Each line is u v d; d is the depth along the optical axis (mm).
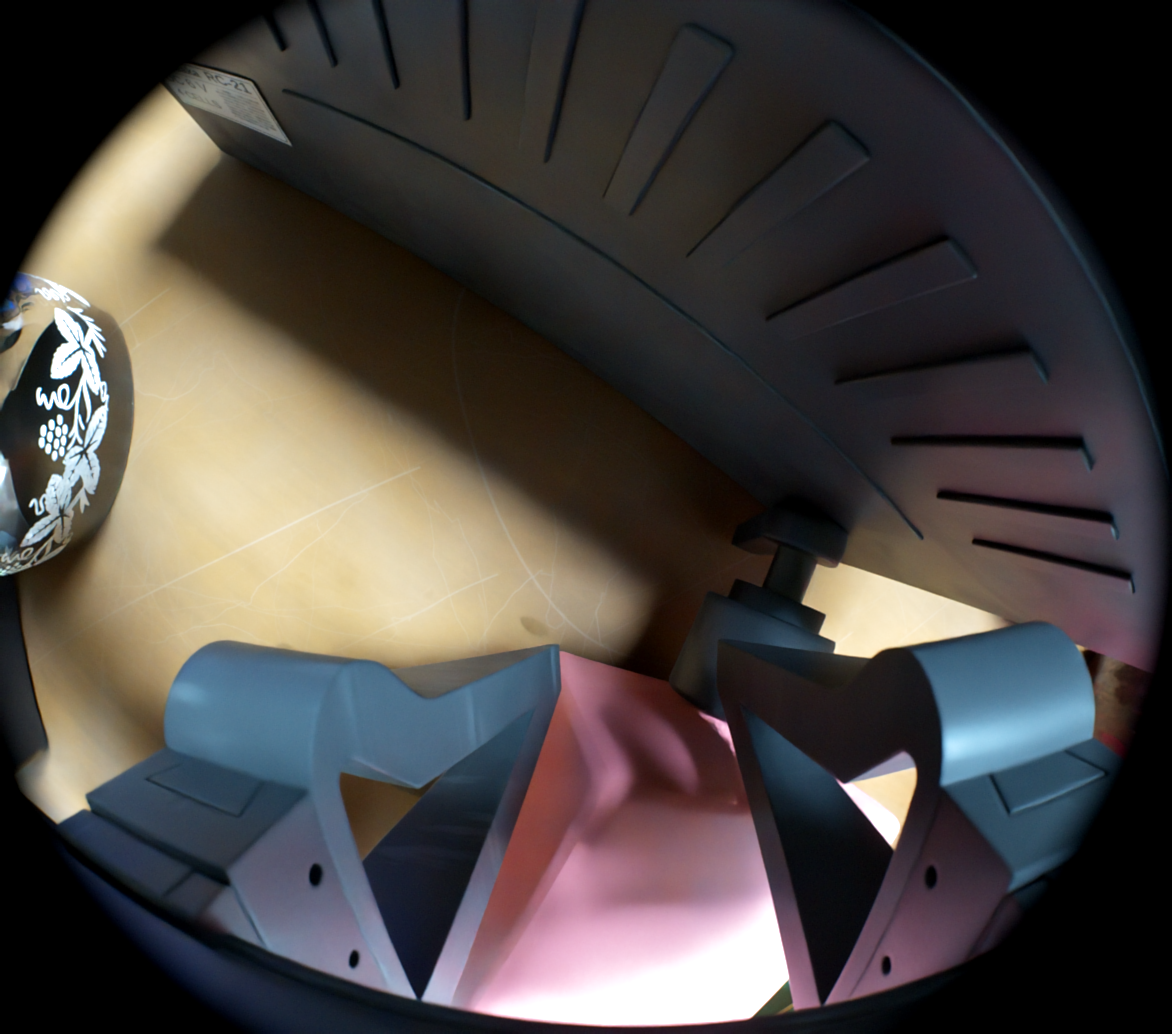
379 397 140
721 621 112
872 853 55
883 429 62
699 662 113
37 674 131
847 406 64
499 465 146
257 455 137
